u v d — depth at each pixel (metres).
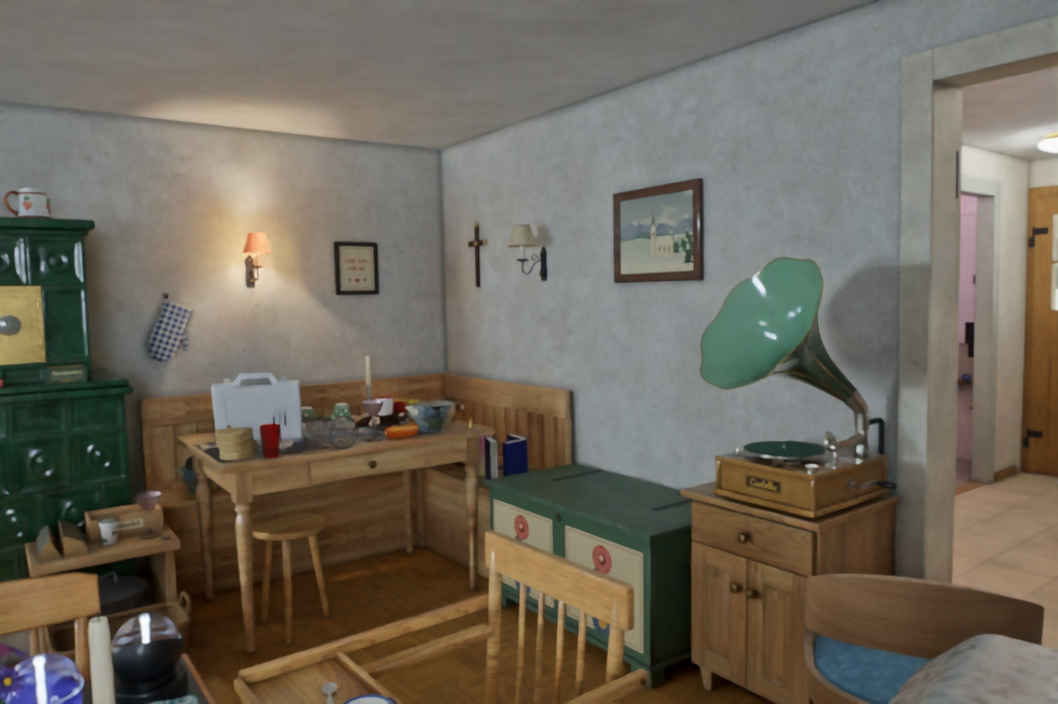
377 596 3.427
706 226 2.963
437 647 1.296
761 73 2.715
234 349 3.926
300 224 4.102
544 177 3.779
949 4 2.178
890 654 1.733
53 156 3.406
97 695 0.822
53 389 2.858
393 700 0.995
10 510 2.812
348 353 4.302
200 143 3.778
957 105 2.376
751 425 2.845
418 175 4.513
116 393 2.978
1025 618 1.451
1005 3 2.059
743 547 2.343
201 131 3.778
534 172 3.844
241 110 3.537
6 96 3.187
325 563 3.819
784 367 2.086
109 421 2.999
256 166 3.948
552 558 1.248
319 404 4.145
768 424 2.782
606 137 3.396
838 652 1.756
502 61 2.894
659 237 3.150
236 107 3.480
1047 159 5.242
